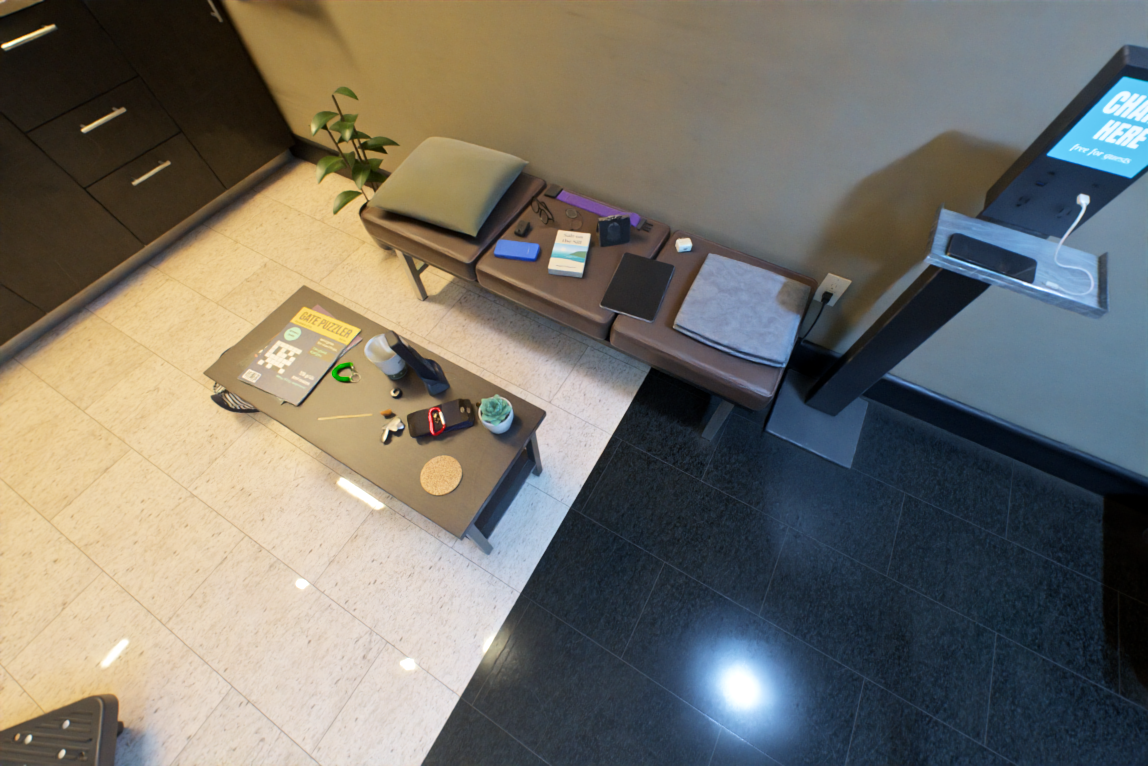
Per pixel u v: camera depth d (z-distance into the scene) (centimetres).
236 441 164.7
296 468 159.2
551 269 141.5
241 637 133.3
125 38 167.4
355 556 144.2
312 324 133.2
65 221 174.8
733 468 157.3
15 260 167.8
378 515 150.6
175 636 133.6
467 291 199.3
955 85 93.9
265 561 143.8
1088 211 84.5
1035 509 149.0
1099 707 122.5
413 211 149.4
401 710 124.0
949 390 151.7
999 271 85.8
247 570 142.5
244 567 143.0
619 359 180.5
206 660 130.4
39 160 162.1
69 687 127.6
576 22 122.4
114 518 151.2
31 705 125.6
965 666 127.5
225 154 212.1
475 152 155.2
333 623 134.8
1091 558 141.3
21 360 183.7
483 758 118.6
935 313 114.7
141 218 195.0
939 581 138.6
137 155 184.8
